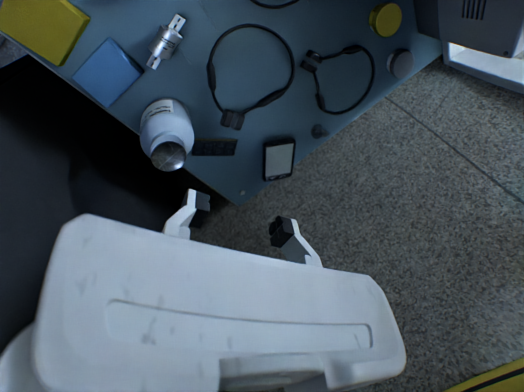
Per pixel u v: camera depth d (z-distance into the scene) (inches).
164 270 4.35
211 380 3.42
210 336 4.02
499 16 9.09
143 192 21.46
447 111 14.33
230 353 3.87
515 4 8.46
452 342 9.46
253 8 10.83
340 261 14.56
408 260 12.32
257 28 11.57
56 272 3.35
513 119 11.76
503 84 12.53
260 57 12.68
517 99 12.05
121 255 4.12
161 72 11.73
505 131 11.76
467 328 9.36
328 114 16.43
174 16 9.71
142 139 11.37
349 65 14.31
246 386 3.87
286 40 12.37
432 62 16.51
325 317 5.29
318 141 17.78
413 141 15.01
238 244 19.60
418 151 14.53
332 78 14.66
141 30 10.08
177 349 3.54
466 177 12.13
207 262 4.89
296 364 3.67
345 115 16.86
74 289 3.33
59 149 15.51
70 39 8.94
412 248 12.46
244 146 16.31
